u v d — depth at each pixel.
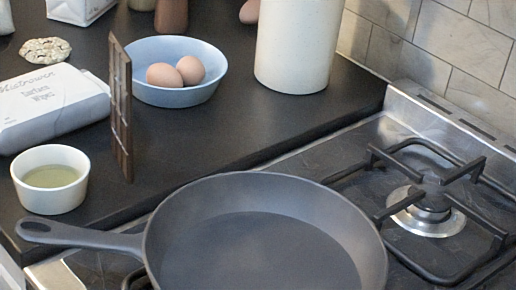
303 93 1.133
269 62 1.117
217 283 0.761
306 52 1.091
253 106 1.097
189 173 0.956
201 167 0.968
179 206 0.806
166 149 0.992
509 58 1.015
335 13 1.074
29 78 1.000
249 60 1.205
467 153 1.056
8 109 0.938
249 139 1.029
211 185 0.830
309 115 1.092
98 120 1.012
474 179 1.015
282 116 1.083
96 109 0.996
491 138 1.035
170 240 0.798
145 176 0.942
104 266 0.830
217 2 1.366
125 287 0.786
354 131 1.096
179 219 0.809
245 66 1.189
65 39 1.201
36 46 1.143
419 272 0.854
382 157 0.989
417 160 1.053
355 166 0.999
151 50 1.149
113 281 0.814
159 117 1.050
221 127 1.045
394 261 0.883
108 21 1.265
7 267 0.977
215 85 1.076
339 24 1.102
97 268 0.827
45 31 1.216
